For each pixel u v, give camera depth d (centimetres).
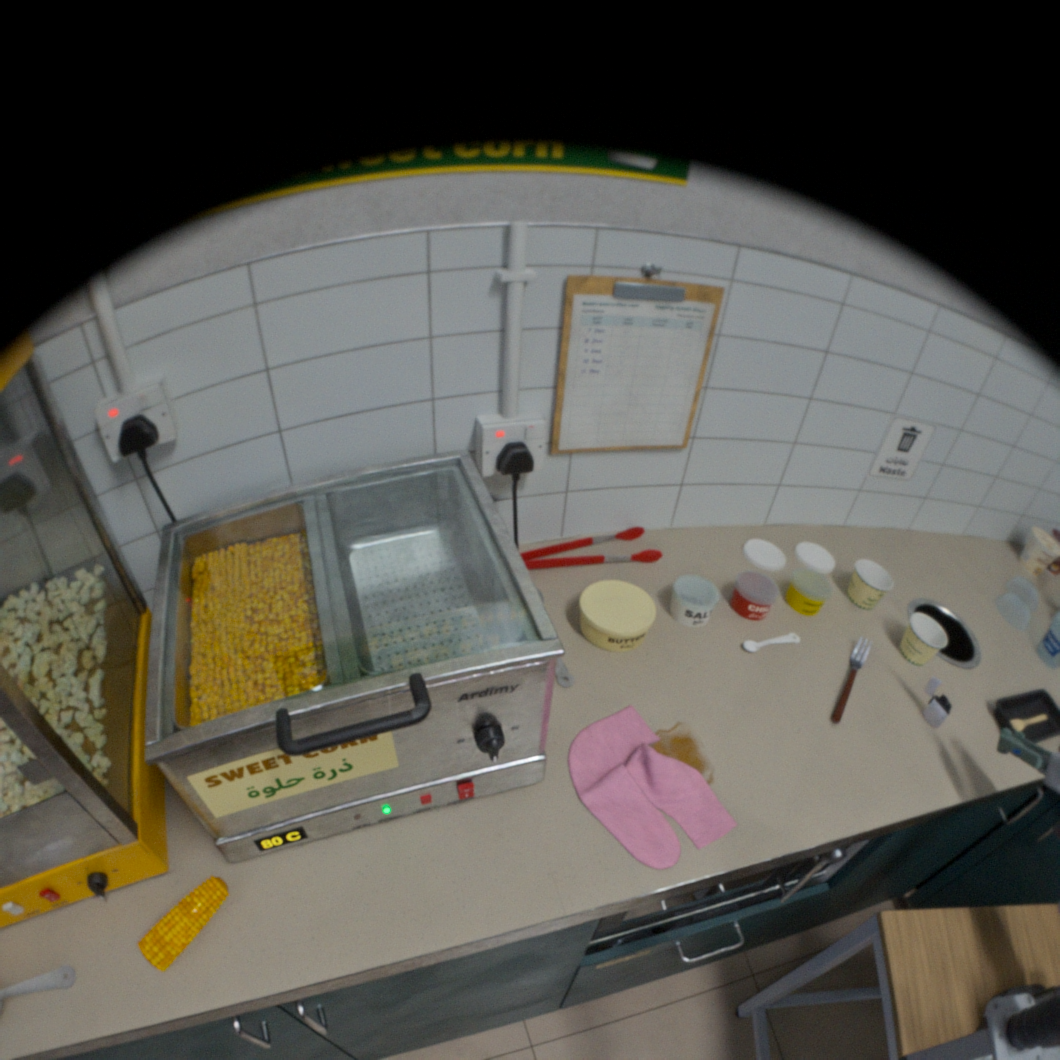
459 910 76.1
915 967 94.0
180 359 50.1
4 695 39.8
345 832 79.0
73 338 40.0
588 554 98.4
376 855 78.1
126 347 45.0
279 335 52.6
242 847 72.3
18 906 67.0
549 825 80.4
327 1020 101.6
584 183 40.8
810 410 79.7
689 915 120.3
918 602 101.3
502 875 77.9
